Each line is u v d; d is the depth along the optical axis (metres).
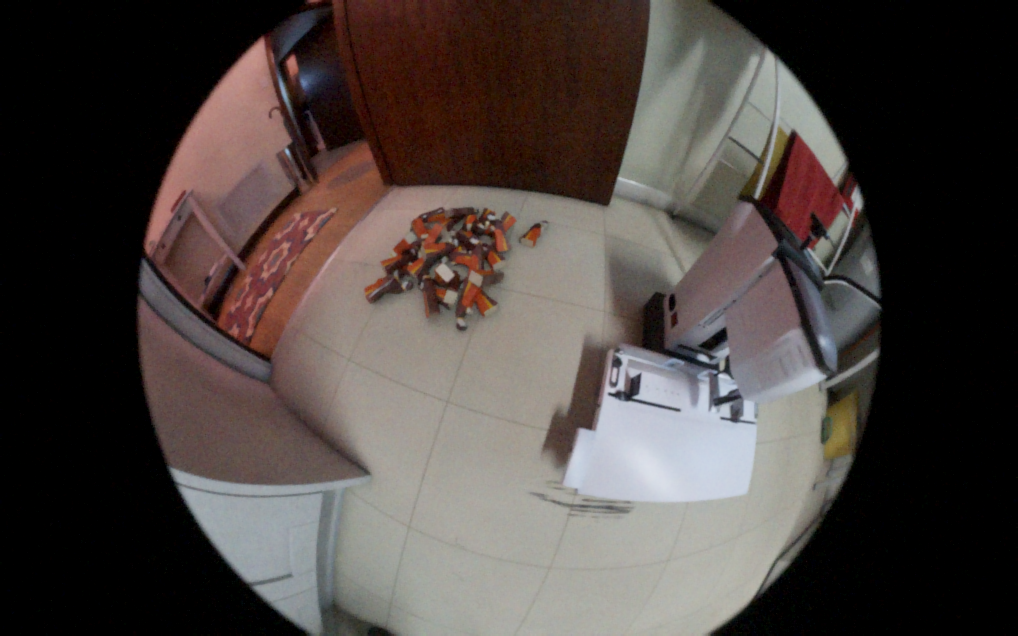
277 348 0.491
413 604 0.175
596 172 0.642
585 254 0.626
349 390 0.444
